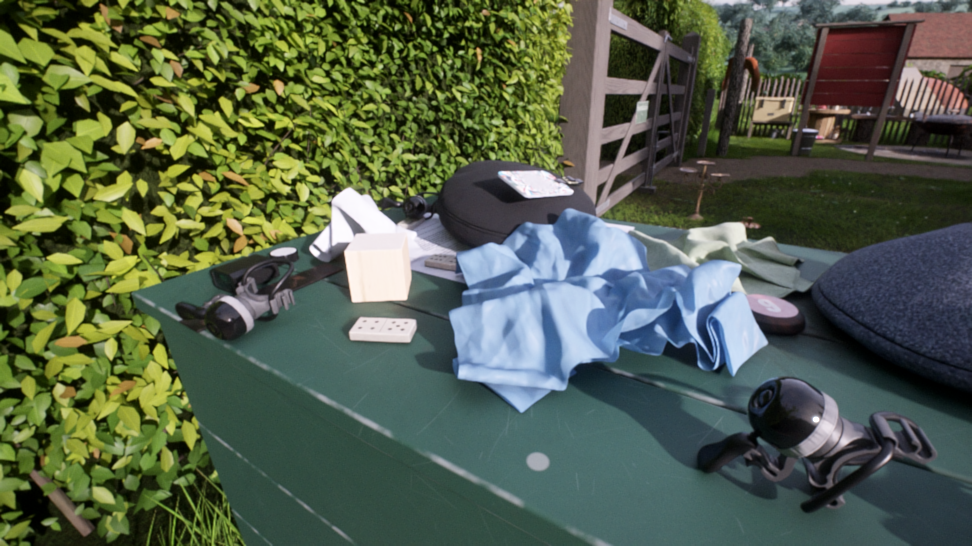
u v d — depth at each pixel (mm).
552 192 463
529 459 214
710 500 189
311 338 324
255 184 778
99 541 728
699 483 198
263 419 356
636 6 4289
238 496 491
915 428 178
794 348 302
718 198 3042
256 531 508
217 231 689
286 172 857
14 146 529
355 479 299
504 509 198
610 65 4608
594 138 1841
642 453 216
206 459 789
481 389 266
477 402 254
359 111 1019
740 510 184
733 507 186
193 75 715
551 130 1769
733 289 364
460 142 1392
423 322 345
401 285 376
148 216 711
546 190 462
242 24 804
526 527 194
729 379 271
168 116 748
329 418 263
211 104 823
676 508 186
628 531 177
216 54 670
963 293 256
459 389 266
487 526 230
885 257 318
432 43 1248
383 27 1148
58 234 594
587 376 276
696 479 200
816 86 4951
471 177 516
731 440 195
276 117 826
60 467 615
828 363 284
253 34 726
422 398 258
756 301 342
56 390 572
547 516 185
